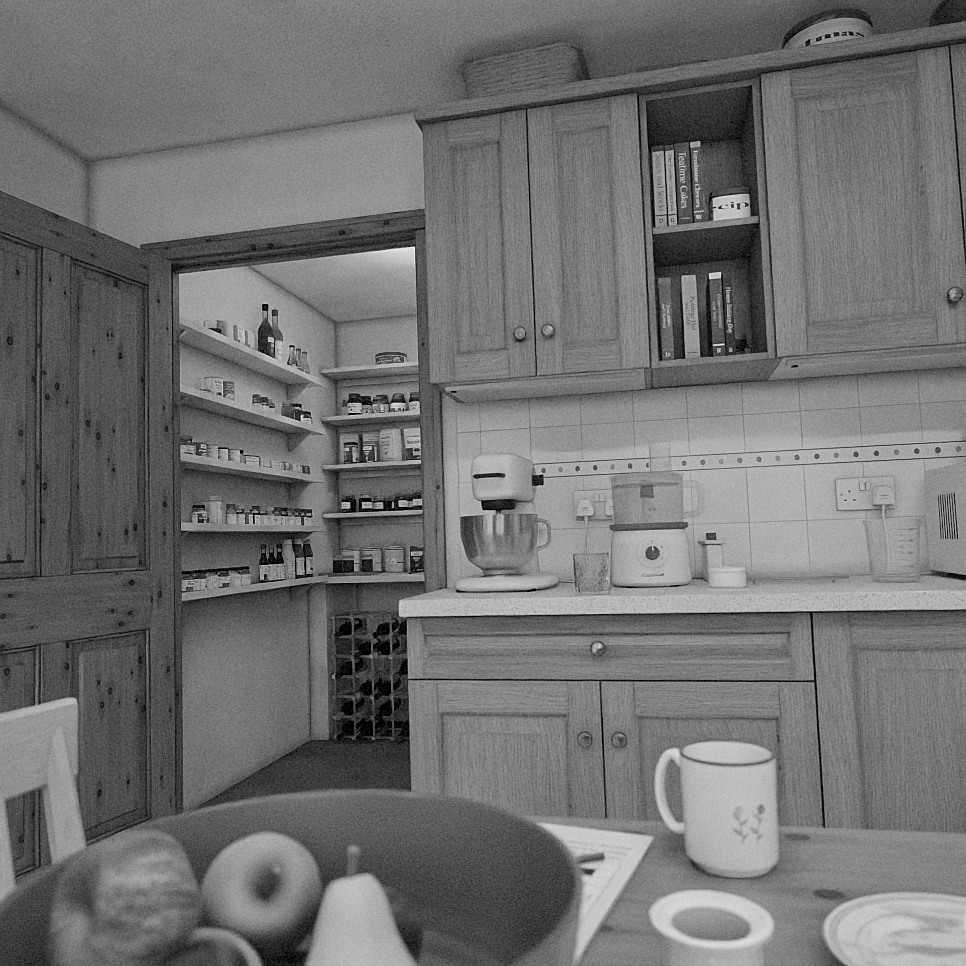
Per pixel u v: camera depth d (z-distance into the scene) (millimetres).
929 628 1625
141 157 2774
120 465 2455
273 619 3993
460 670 1830
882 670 1640
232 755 3559
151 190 2758
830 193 1965
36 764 744
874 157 1948
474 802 504
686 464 2306
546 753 1778
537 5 2070
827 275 1955
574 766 1762
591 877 678
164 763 2543
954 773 1600
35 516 2187
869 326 1927
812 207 1976
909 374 2192
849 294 1942
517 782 1788
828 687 1659
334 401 4891
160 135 2654
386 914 359
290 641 4163
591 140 2105
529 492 2158
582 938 575
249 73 2324
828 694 1658
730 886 661
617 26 2166
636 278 2055
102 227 2792
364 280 4182
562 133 2127
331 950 344
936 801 1604
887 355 1960
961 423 2156
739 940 456
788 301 1970
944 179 1909
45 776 753
